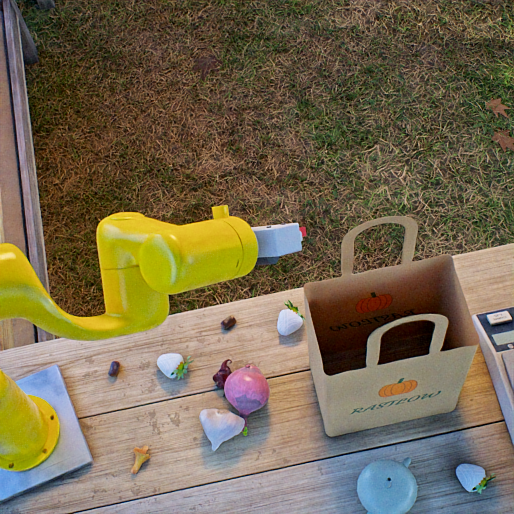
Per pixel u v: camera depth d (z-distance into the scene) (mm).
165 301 1130
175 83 2788
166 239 1052
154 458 1527
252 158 2650
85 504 1502
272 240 1145
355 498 1476
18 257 1036
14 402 1370
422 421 1522
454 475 1481
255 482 1498
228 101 2746
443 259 1333
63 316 1057
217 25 2866
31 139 2483
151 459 1526
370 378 1298
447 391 1425
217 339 1610
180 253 1046
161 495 1500
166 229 1069
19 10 2721
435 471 1486
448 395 1444
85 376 1597
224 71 2789
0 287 1017
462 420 1518
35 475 1512
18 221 2332
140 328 1110
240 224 1136
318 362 1344
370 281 1349
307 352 1588
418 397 1423
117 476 1518
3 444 1429
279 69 2784
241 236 1122
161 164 2658
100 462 1530
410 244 1267
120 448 1538
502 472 1478
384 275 1340
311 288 1333
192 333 1618
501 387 1477
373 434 1519
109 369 1588
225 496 1492
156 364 1597
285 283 2474
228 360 1581
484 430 1509
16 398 1378
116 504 1499
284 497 1485
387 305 1441
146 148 2689
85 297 2498
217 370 1585
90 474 1523
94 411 1569
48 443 1523
